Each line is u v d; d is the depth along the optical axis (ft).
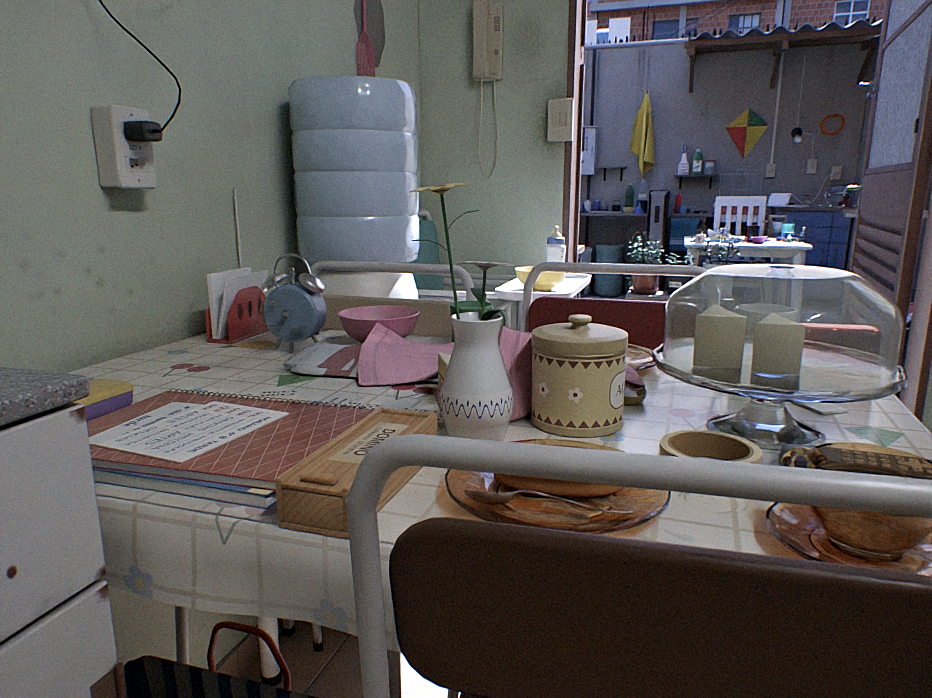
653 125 21.276
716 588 1.249
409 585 1.422
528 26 6.710
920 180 6.463
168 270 3.923
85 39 3.312
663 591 1.278
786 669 1.271
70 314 3.333
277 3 4.735
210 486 1.913
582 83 6.976
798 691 1.281
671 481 1.138
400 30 6.638
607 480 1.171
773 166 20.352
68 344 3.334
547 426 2.437
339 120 4.417
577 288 5.911
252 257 4.653
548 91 6.783
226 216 4.369
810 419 2.591
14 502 1.580
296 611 1.807
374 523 1.347
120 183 3.393
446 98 7.107
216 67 4.195
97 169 3.423
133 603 3.855
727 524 1.780
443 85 7.088
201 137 4.109
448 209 7.366
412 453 1.247
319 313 3.605
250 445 2.135
